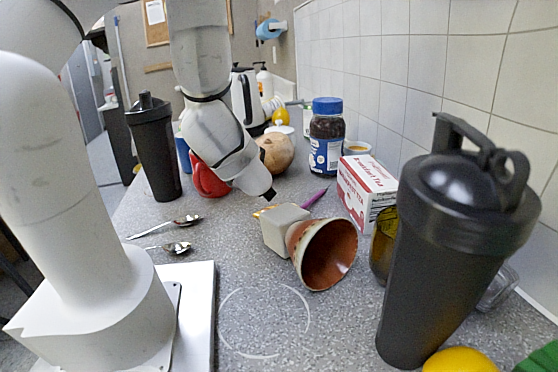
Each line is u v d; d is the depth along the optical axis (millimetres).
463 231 117
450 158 141
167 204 526
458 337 231
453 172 132
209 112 335
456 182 128
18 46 188
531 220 105
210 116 335
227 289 329
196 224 460
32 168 130
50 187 142
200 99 329
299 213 363
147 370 207
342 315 283
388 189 374
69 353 181
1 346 1035
